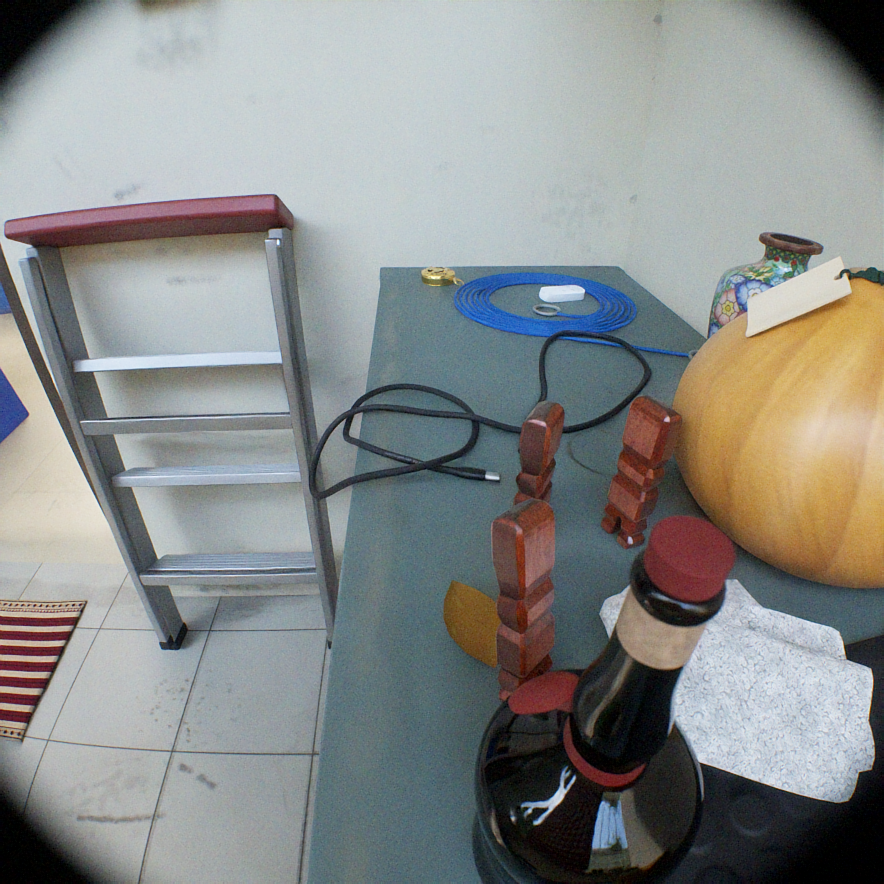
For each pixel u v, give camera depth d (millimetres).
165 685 1056
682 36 578
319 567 982
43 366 870
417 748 200
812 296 229
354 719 211
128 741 943
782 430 215
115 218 648
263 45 620
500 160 728
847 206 366
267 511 1106
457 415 401
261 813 850
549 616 206
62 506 1541
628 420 263
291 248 762
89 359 785
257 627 1194
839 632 239
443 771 193
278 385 926
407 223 774
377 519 314
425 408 428
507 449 378
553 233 795
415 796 184
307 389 859
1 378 1880
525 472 261
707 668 191
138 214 649
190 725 984
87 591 1261
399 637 245
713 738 175
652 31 629
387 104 676
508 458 368
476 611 253
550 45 640
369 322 865
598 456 371
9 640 1105
